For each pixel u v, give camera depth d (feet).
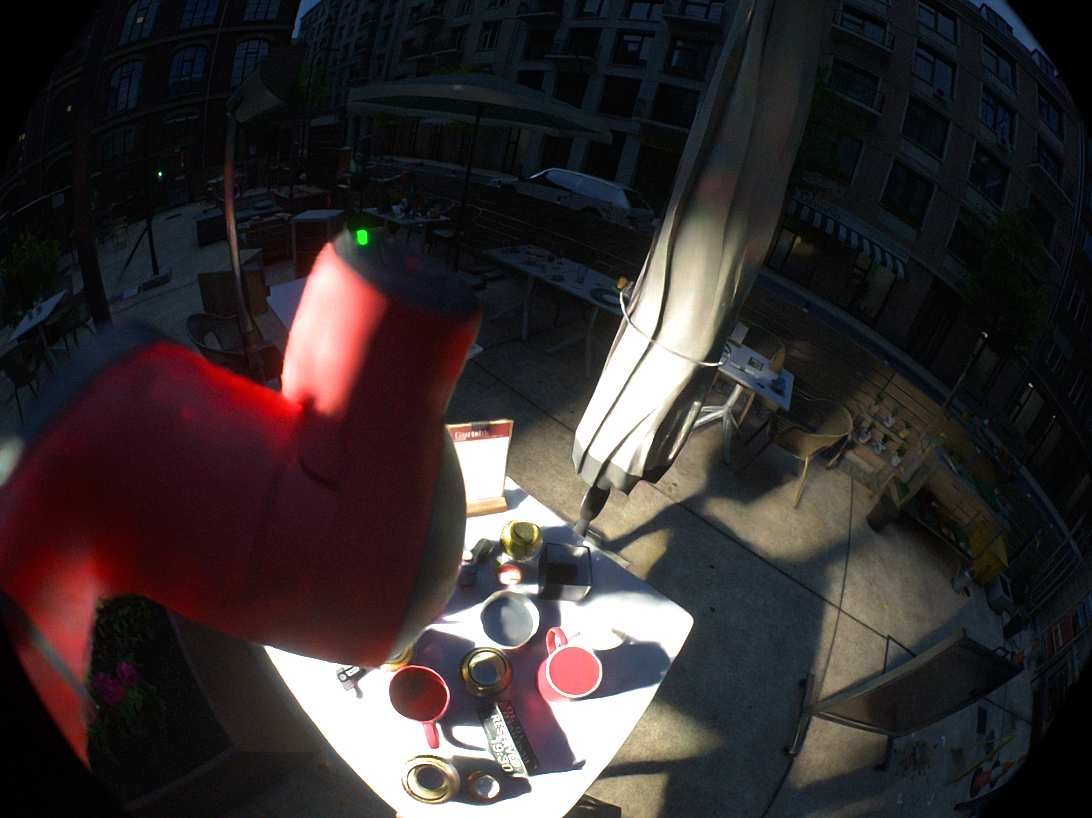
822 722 3.407
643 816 2.431
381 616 0.278
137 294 8.409
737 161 1.757
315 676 1.163
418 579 0.312
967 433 6.857
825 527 7.489
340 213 10.677
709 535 6.790
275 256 13.343
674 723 3.686
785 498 8.132
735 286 2.254
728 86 1.621
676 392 2.671
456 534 0.402
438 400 0.418
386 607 0.282
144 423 0.182
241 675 2.153
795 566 6.378
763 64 1.393
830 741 3.036
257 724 1.619
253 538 0.224
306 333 0.387
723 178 1.840
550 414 8.828
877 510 7.572
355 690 1.182
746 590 5.793
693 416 3.004
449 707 1.199
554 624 1.762
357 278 0.348
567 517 6.533
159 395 0.205
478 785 0.903
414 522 0.334
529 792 0.978
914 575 6.276
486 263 16.773
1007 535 5.581
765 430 10.546
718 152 1.820
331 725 0.995
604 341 12.699
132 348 0.197
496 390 9.098
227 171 1.839
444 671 1.415
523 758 1.036
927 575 6.264
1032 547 4.328
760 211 1.957
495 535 2.151
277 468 0.265
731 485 8.151
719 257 2.113
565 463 7.639
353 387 0.328
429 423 0.395
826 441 6.727
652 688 1.516
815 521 7.616
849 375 9.509
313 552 0.254
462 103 11.672
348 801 1.914
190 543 0.186
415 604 0.306
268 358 5.802
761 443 9.902
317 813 1.563
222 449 0.234
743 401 11.678
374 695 1.204
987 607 4.777
